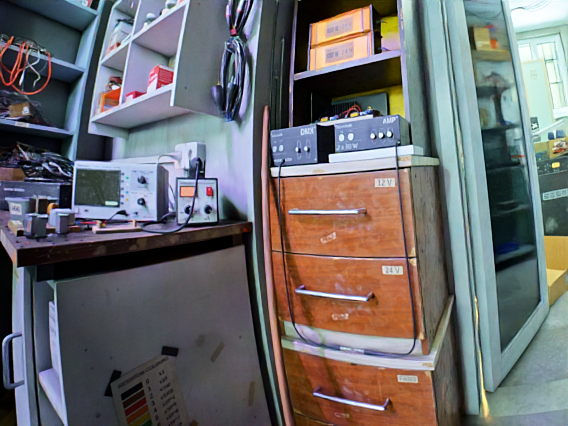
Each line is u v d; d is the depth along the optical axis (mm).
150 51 914
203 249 596
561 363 1028
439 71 1182
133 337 318
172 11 749
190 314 463
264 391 618
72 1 797
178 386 365
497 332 1057
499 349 1040
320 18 1223
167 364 363
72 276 257
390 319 624
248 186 775
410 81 922
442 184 1089
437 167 1100
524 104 1796
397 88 1201
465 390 872
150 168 578
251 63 870
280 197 763
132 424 247
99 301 280
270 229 682
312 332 672
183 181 581
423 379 569
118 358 276
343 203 717
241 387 520
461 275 990
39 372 212
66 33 901
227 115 779
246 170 788
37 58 643
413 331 605
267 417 555
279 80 986
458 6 1393
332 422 577
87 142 995
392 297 636
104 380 238
